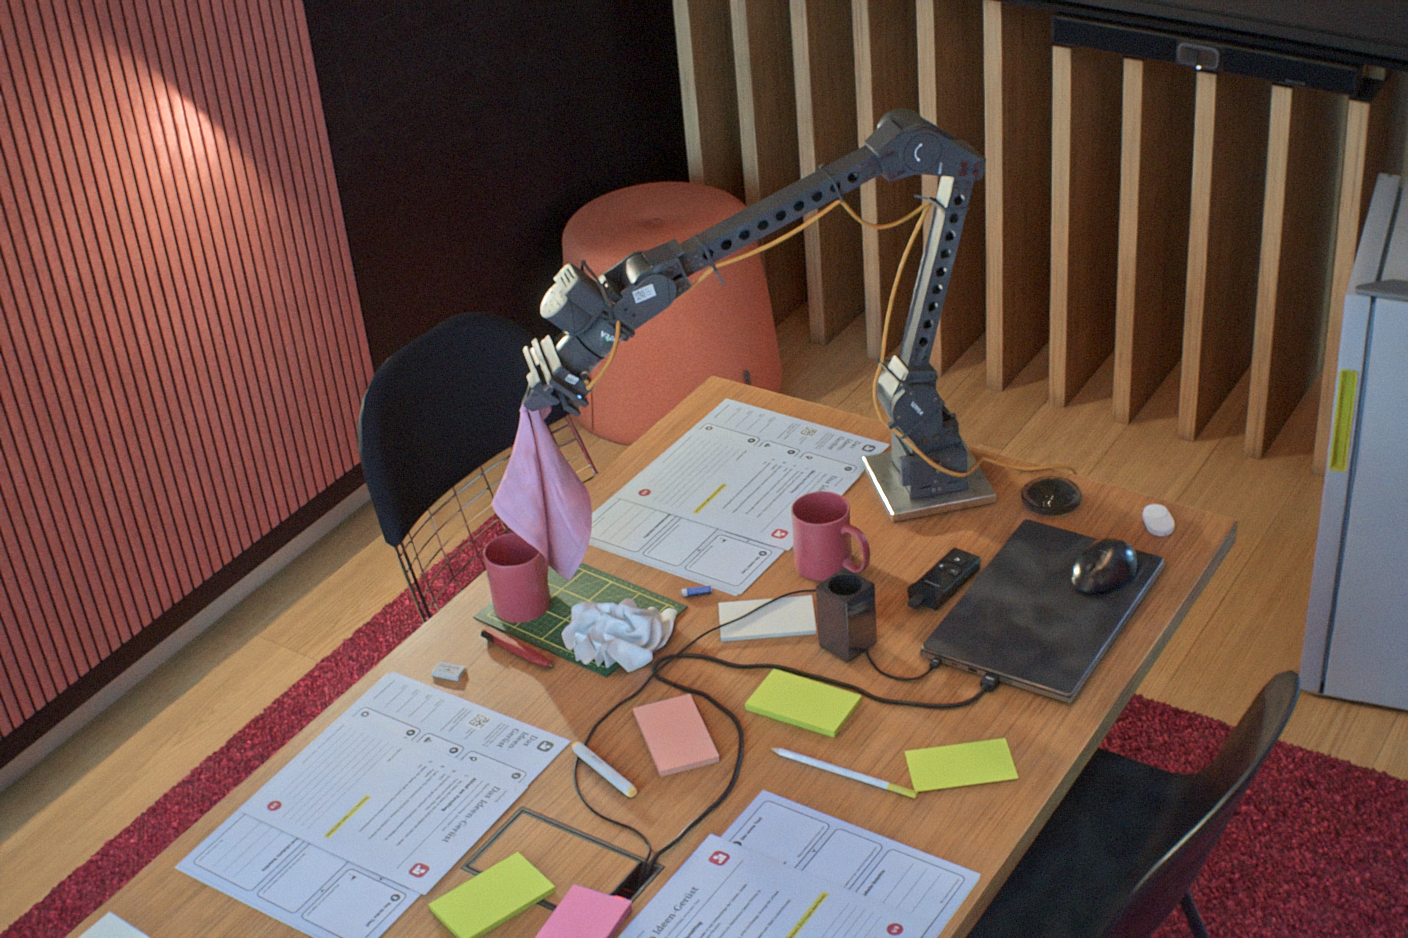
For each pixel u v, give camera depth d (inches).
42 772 140.74
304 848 90.47
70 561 133.52
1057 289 164.85
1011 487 110.72
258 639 152.53
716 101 179.22
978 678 97.07
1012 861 87.41
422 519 164.77
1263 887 121.29
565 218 173.69
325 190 146.11
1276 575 148.88
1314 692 136.46
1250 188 161.03
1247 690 138.02
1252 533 153.67
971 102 167.81
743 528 109.35
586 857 88.75
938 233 102.16
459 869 88.68
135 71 127.15
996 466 112.61
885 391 107.01
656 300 97.40
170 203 132.89
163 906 87.82
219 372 141.96
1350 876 120.97
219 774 138.56
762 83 173.31
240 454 146.19
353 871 88.97
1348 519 127.83
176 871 89.73
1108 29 147.15
